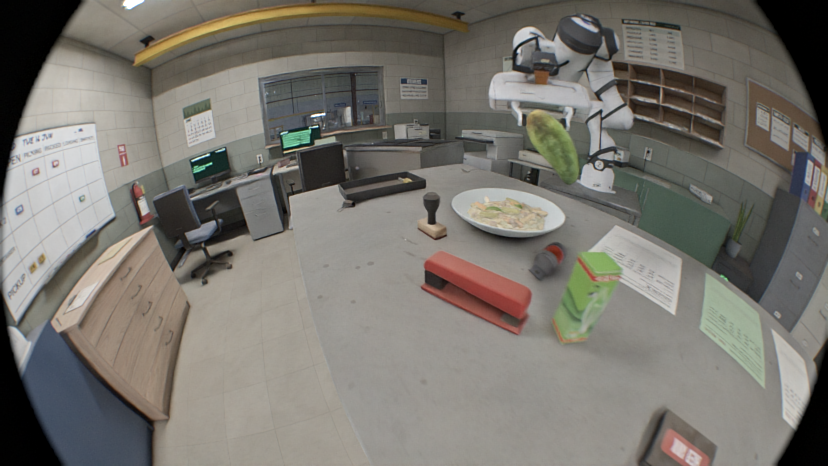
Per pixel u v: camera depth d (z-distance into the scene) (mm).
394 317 297
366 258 418
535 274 343
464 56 2836
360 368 231
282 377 1047
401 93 3193
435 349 253
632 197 772
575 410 166
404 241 466
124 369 434
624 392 164
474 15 2114
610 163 746
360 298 329
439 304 315
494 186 777
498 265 386
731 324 160
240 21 1122
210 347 1133
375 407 193
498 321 276
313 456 702
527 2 1517
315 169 1889
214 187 1988
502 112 2743
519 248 430
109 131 671
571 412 165
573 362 215
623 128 632
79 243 436
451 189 748
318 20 1941
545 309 292
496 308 294
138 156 1246
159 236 1691
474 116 3197
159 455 377
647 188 1164
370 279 366
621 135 1571
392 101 3198
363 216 582
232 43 1632
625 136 1538
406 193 724
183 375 889
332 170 1996
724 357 126
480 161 2638
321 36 2205
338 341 263
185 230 1452
